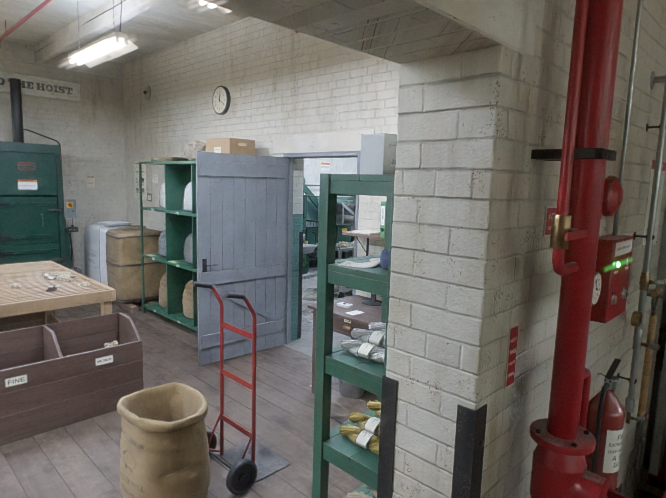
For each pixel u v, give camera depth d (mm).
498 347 1297
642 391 2478
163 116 6902
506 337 1326
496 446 1365
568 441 1313
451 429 1299
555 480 1315
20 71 6777
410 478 1414
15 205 6303
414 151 1314
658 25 2060
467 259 1227
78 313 6338
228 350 4868
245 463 2790
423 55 1226
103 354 3634
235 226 4749
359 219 4417
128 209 8009
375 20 978
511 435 1434
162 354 4970
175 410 2878
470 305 1230
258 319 5072
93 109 7510
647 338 2447
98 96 7539
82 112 7404
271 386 4282
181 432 2487
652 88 2093
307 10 931
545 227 1422
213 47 5871
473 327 1229
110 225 7173
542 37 1265
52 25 5855
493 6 1058
